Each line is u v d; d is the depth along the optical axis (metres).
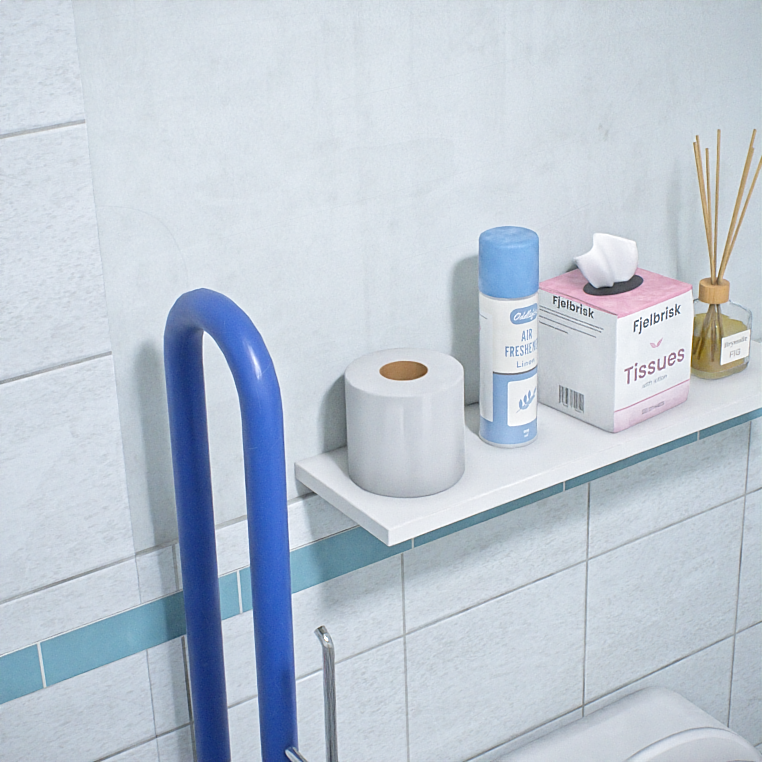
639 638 1.811
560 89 1.475
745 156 1.652
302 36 1.296
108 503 1.331
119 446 1.318
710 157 1.622
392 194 1.404
